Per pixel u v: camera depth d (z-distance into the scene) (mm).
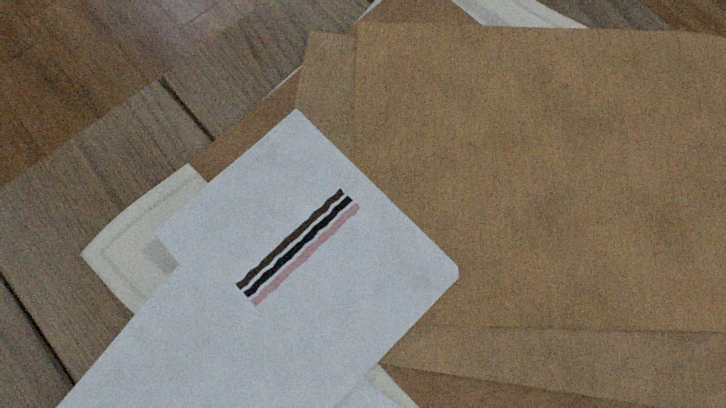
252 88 333
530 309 283
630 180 308
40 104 1214
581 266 291
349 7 352
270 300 286
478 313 283
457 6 350
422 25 343
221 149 316
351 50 337
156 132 323
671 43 340
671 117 321
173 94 335
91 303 290
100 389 274
